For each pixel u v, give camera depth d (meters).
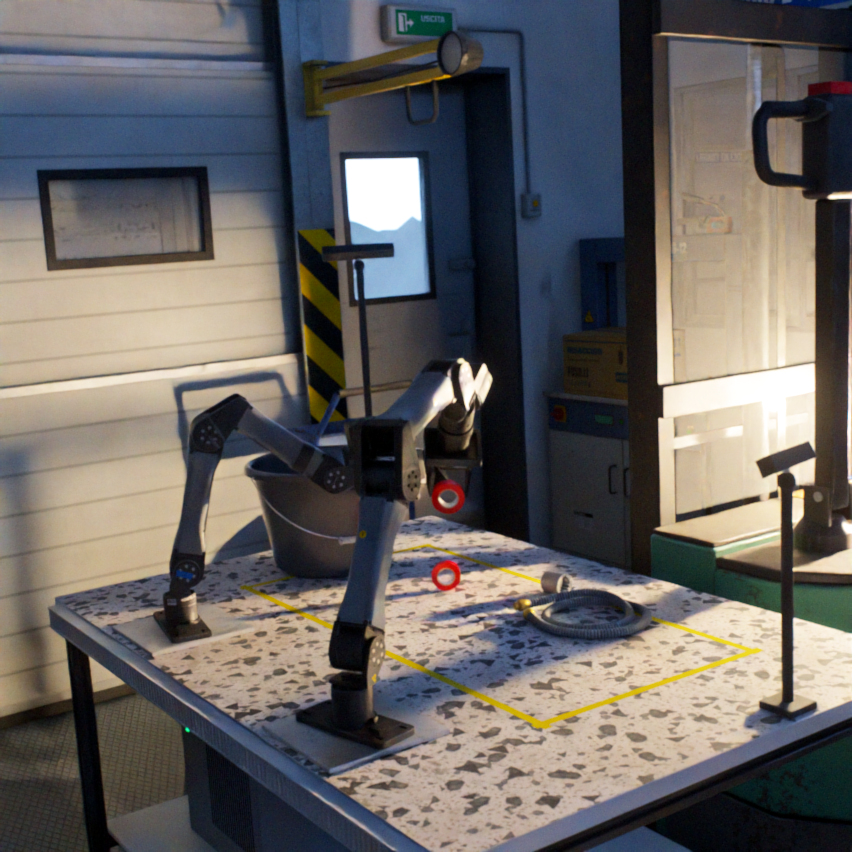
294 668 2.099
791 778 2.466
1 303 3.769
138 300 4.021
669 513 2.709
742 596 2.481
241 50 4.199
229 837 2.486
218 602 2.503
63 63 3.797
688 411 2.686
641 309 2.653
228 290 4.203
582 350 4.913
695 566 2.576
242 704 1.951
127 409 3.977
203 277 4.144
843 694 1.857
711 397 2.724
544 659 2.075
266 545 4.328
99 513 3.961
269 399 4.270
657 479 2.685
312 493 2.545
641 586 2.451
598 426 4.924
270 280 4.291
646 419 2.687
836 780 2.436
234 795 2.431
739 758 1.705
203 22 4.109
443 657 2.112
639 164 2.599
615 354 4.765
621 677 1.975
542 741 1.750
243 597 2.527
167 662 2.164
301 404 4.347
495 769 1.669
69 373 3.915
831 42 2.810
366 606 1.800
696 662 2.022
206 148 4.100
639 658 2.055
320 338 4.314
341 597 2.490
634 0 2.547
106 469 3.958
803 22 2.747
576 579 2.523
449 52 3.488
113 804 3.306
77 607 2.523
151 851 2.571
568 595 2.348
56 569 3.899
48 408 3.828
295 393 4.329
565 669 2.024
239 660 2.154
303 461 2.307
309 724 1.830
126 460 3.994
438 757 1.717
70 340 3.906
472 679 2.003
